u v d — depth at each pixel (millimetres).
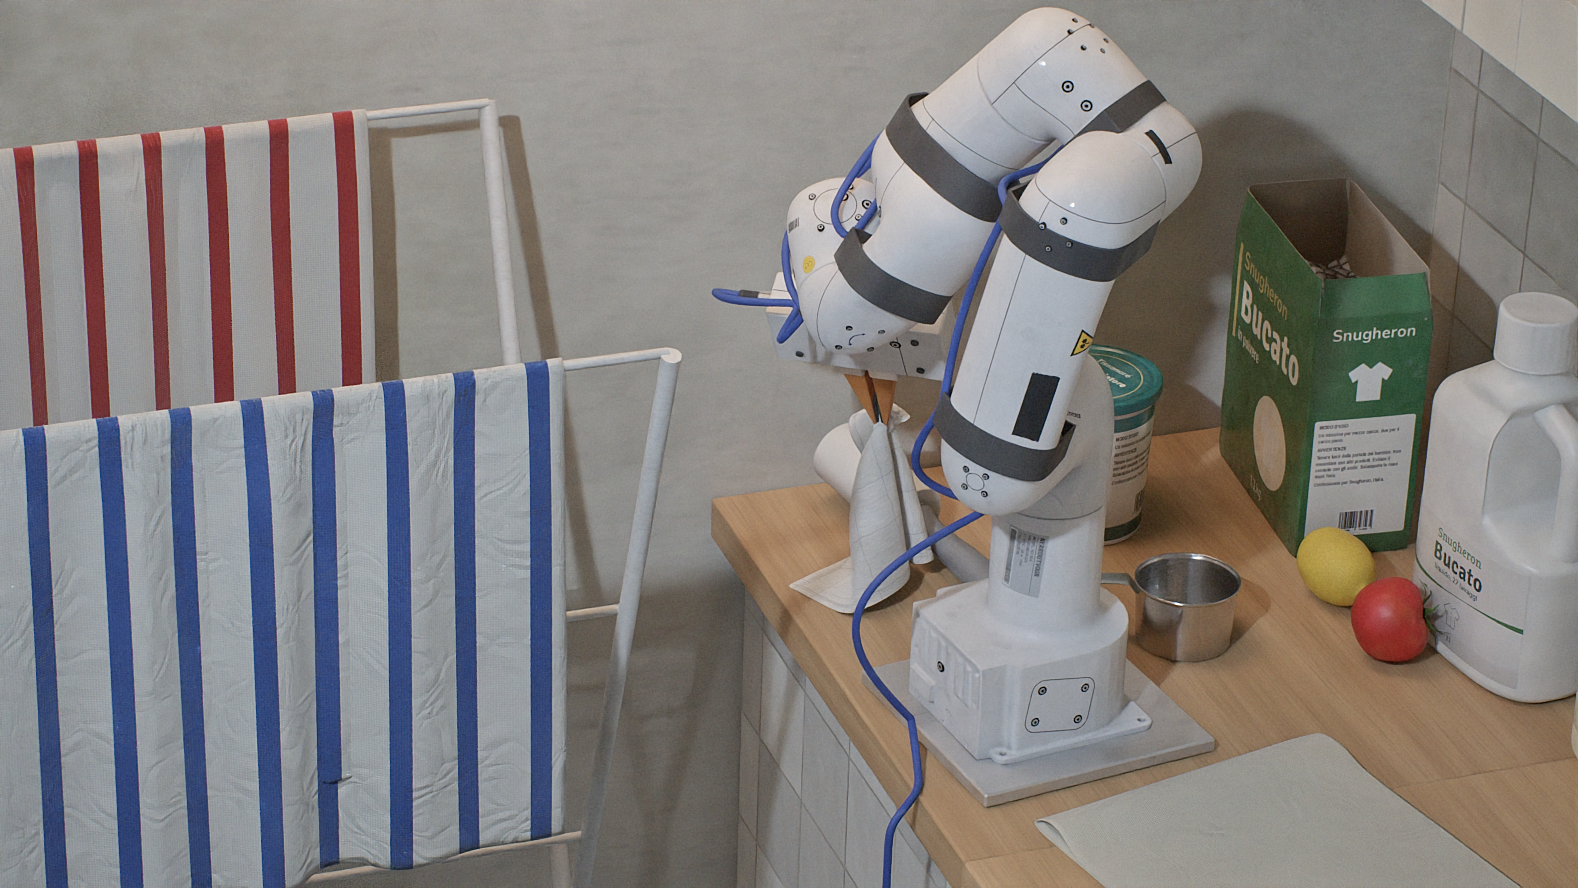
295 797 2758
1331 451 3265
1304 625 3214
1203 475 3426
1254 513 3371
